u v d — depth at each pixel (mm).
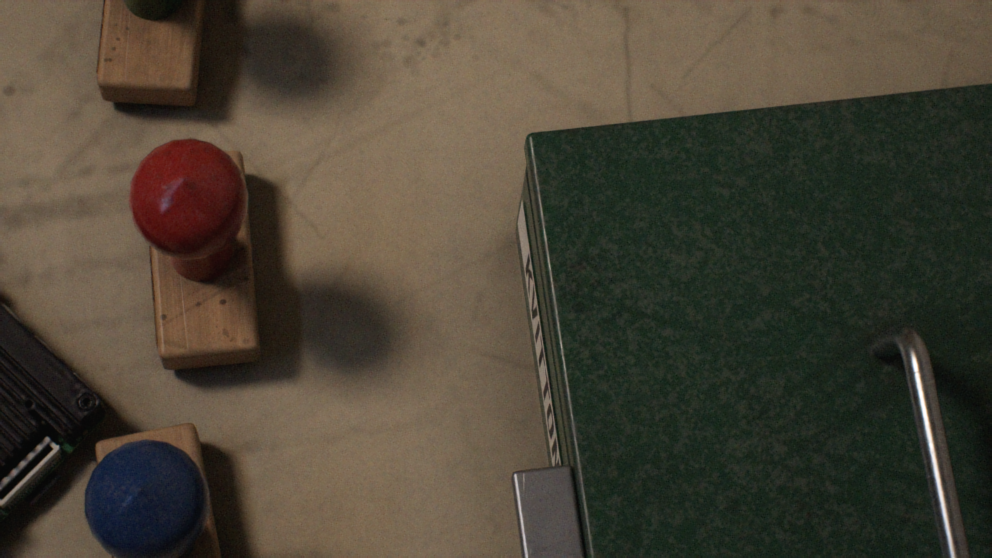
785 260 573
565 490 553
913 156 585
